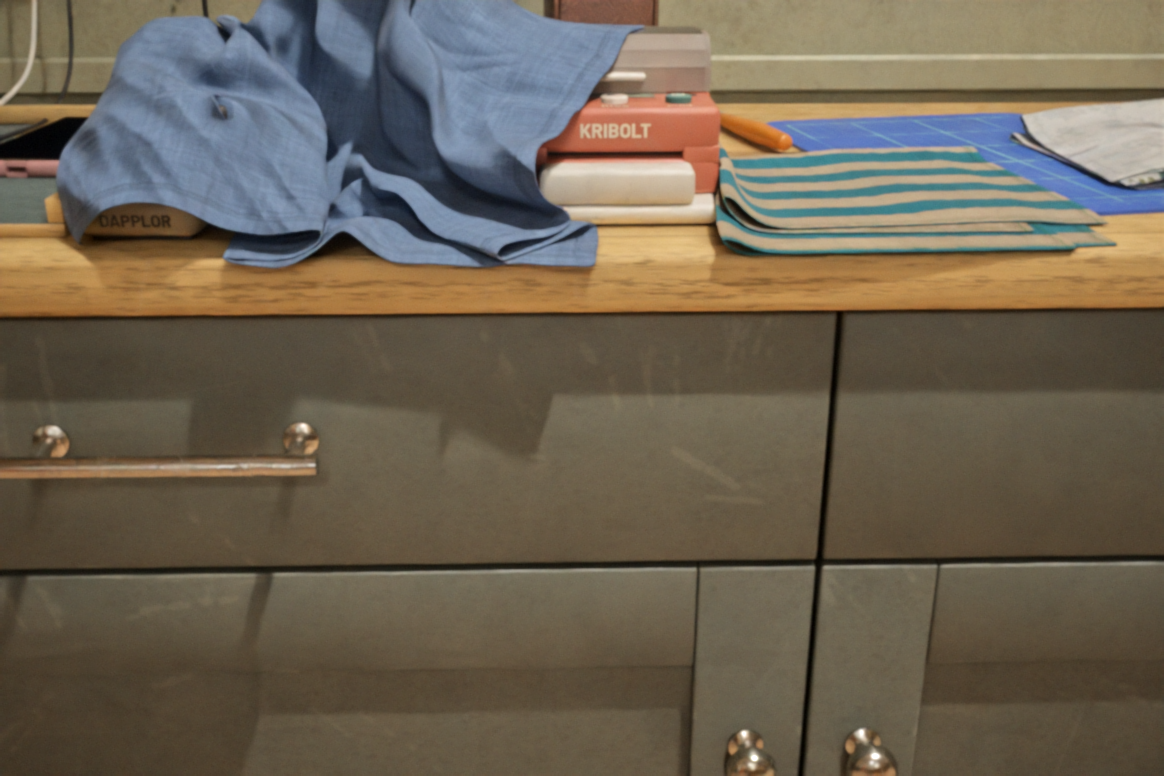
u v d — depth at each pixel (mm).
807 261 583
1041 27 1005
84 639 668
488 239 571
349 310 587
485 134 617
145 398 614
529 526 647
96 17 984
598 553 655
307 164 600
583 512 645
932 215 629
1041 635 682
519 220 602
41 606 659
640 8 848
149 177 561
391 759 713
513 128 614
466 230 584
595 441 629
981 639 682
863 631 678
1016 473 642
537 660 680
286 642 672
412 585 659
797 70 1007
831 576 664
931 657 686
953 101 1026
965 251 586
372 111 663
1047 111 817
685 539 652
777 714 698
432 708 699
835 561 666
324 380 612
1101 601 674
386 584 659
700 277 585
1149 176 694
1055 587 670
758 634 677
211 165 575
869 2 994
